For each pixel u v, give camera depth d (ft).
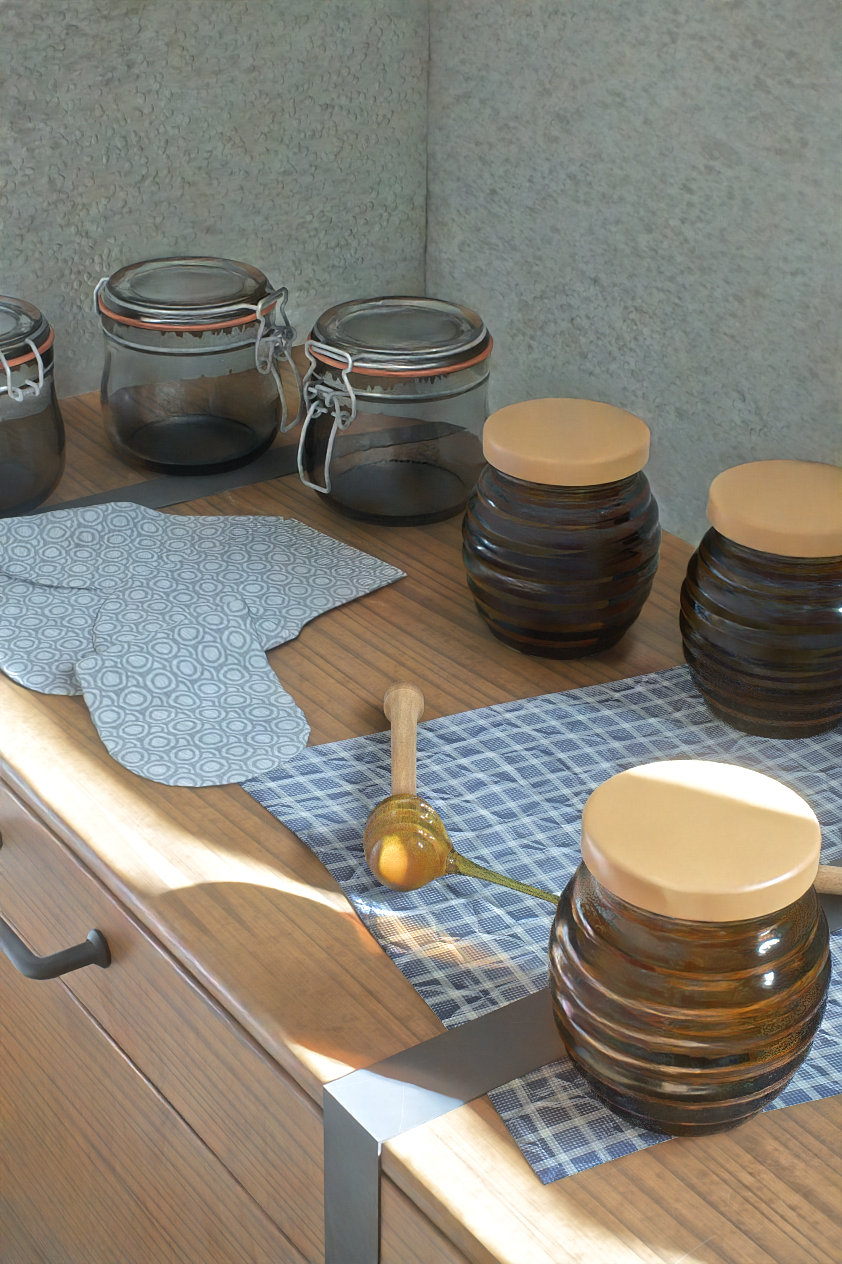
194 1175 2.947
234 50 4.541
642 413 4.535
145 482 4.043
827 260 3.958
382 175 4.897
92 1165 3.306
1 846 3.262
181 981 2.798
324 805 3.047
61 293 4.532
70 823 3.009
